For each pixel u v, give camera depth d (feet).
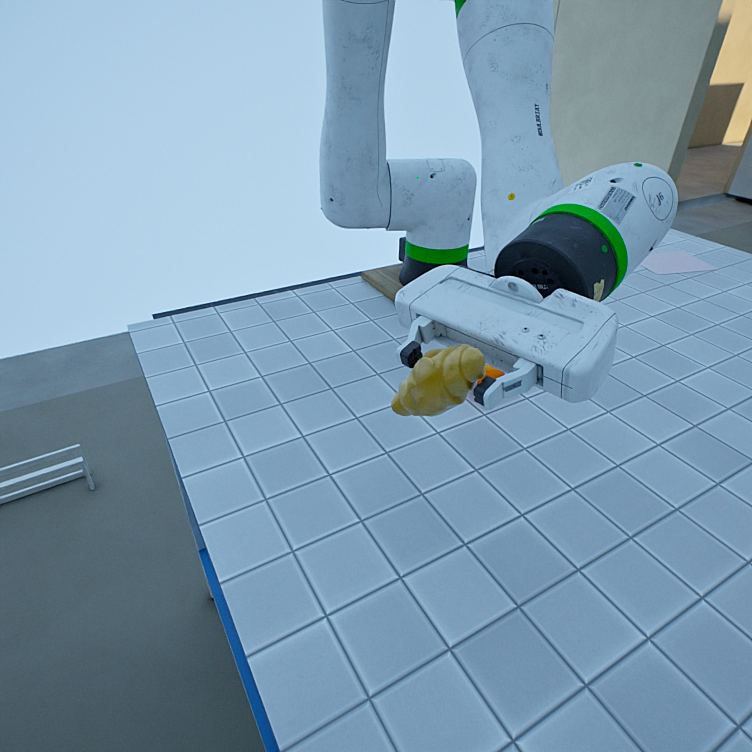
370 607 1.667
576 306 1.351
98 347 8.773
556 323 1.361
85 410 7.016
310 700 1.433
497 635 1.597
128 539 5.269
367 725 1.384
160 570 4.976
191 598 4.738
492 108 2.085
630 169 1.625
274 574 1.761
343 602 1.680
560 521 1.975
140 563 5.037
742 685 1.486
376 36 2.367
